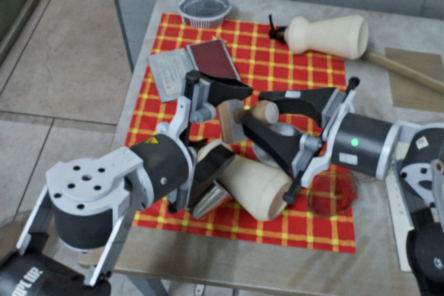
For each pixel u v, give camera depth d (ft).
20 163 4.972
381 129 1.145
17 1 6.071
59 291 0.893
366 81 2.234
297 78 2.218
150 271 1.641
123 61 5.928
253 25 2.424
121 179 0.989
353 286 1.644
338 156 1.205
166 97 2.088
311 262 1.690
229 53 2.293
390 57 2.342
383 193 1.874
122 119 2.027
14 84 5.620
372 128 1.155
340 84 2.210
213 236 1.729
